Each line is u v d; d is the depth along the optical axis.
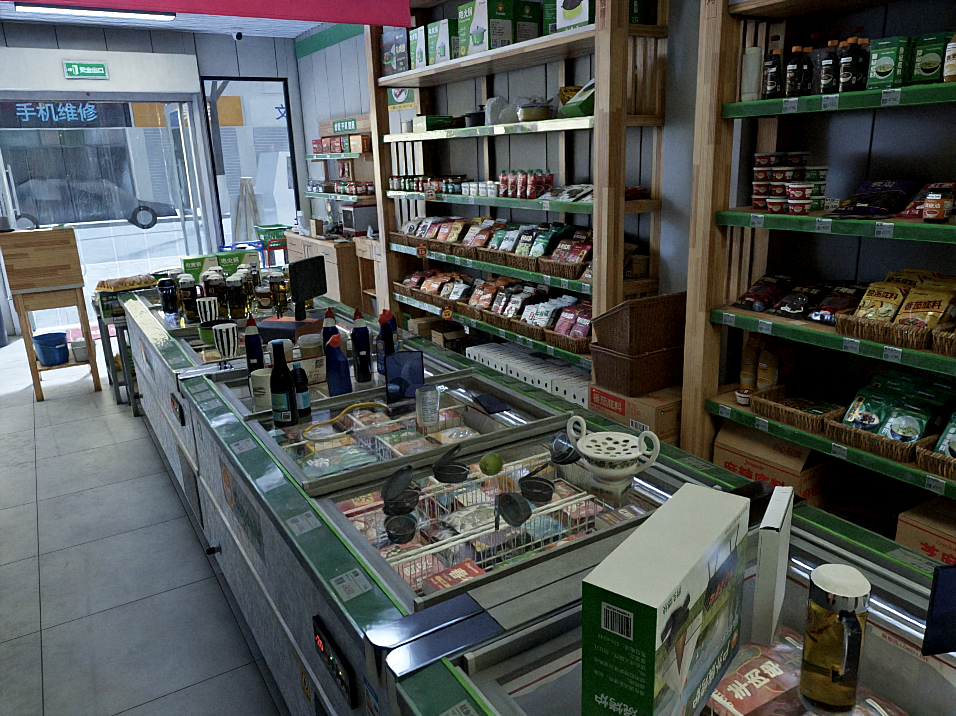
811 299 2.759
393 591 1.324
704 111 2.765
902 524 2.461
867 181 2.648
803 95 2.540
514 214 4.843
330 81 7.215
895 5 2.576
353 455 2.224
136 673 2.333
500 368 4.394
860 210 2.542
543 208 3.793
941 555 2.361
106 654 2.428
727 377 3.309
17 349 6.537
